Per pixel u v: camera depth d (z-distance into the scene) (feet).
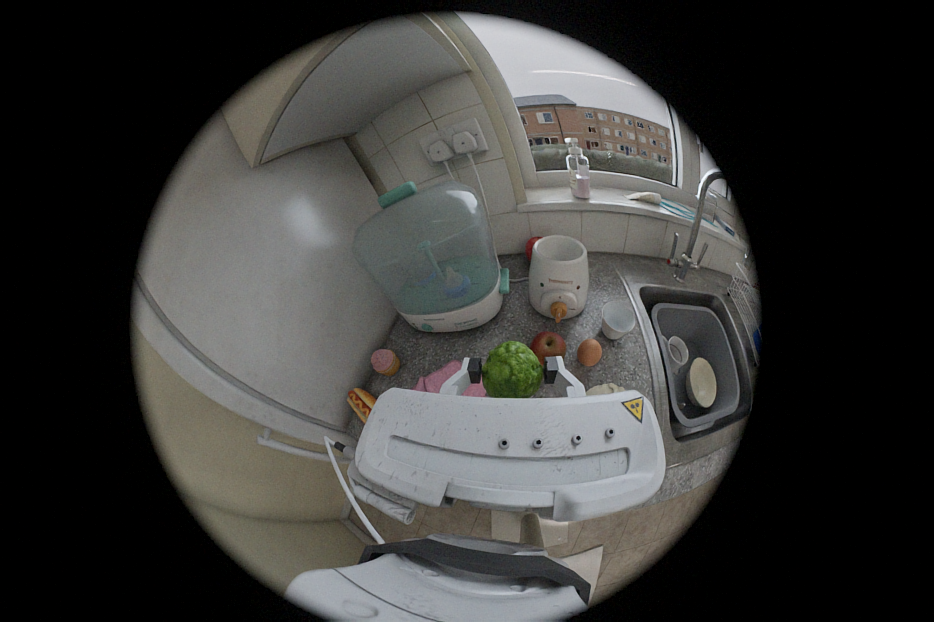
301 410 0.879
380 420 0.355
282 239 0.733
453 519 2.238
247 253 0.542
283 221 0.705
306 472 2.175
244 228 0.479
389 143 0.963
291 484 1.765
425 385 1.109
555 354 0.776
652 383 0.521
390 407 0.382
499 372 0.424
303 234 0.859
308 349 0.975
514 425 0.280
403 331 1.573
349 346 1.284
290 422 0.788
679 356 0.617
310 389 0.965
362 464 0.266
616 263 1.057
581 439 0.204
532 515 1.740
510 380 0.409
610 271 1.060
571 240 0.844
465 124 0.699
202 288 0.309
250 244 0.546
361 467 0.261
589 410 0.245
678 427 0.433
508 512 2.012
